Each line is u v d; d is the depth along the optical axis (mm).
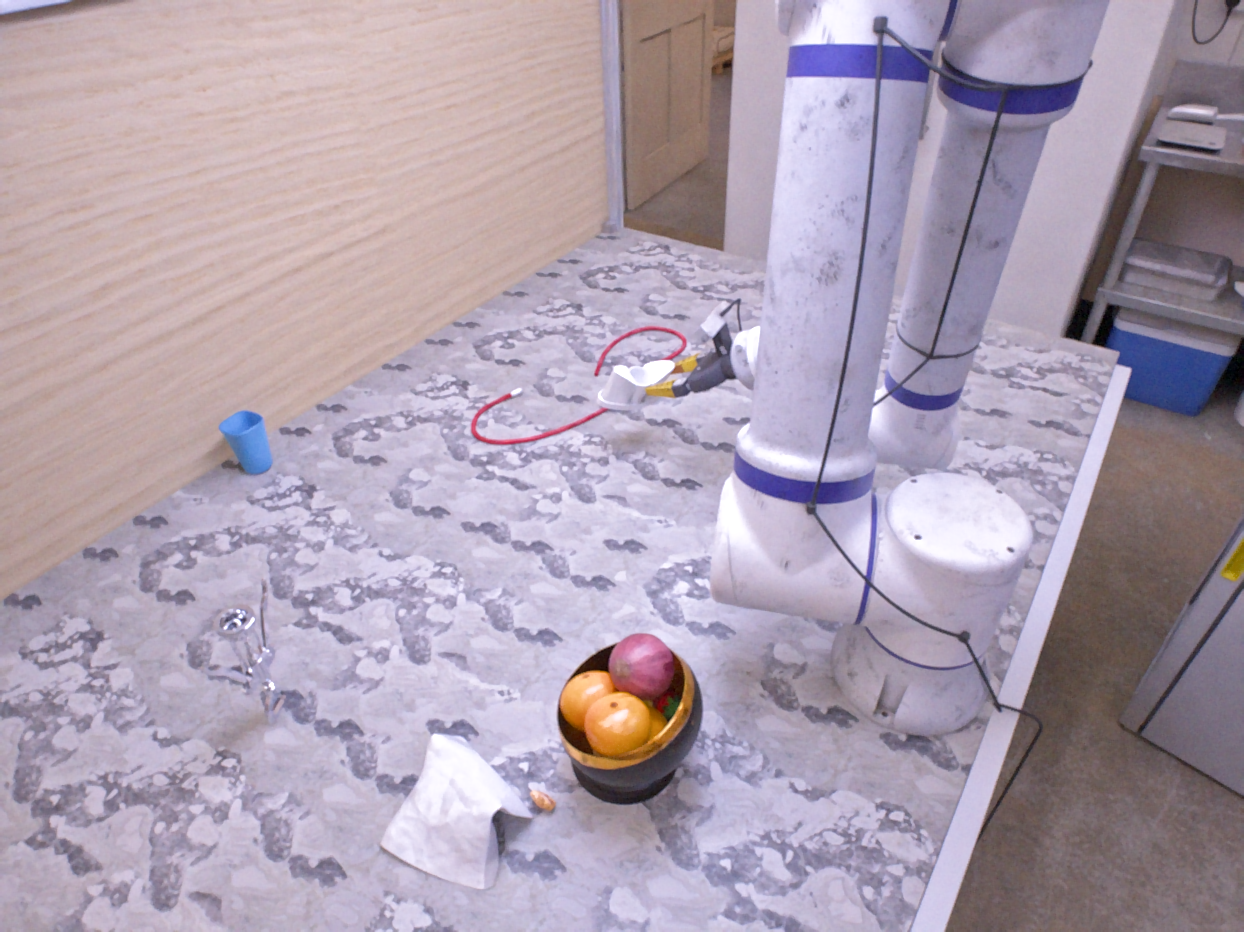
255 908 821
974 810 886
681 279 1935
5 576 1166
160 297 1222
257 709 1014
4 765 956
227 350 1351
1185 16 2373
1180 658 1572
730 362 1212
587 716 830
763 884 829
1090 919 1452
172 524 1295
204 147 1197
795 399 803
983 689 991
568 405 1529
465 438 1456
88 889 838
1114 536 2232
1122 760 1700
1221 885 1486
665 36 3974
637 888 830
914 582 840
